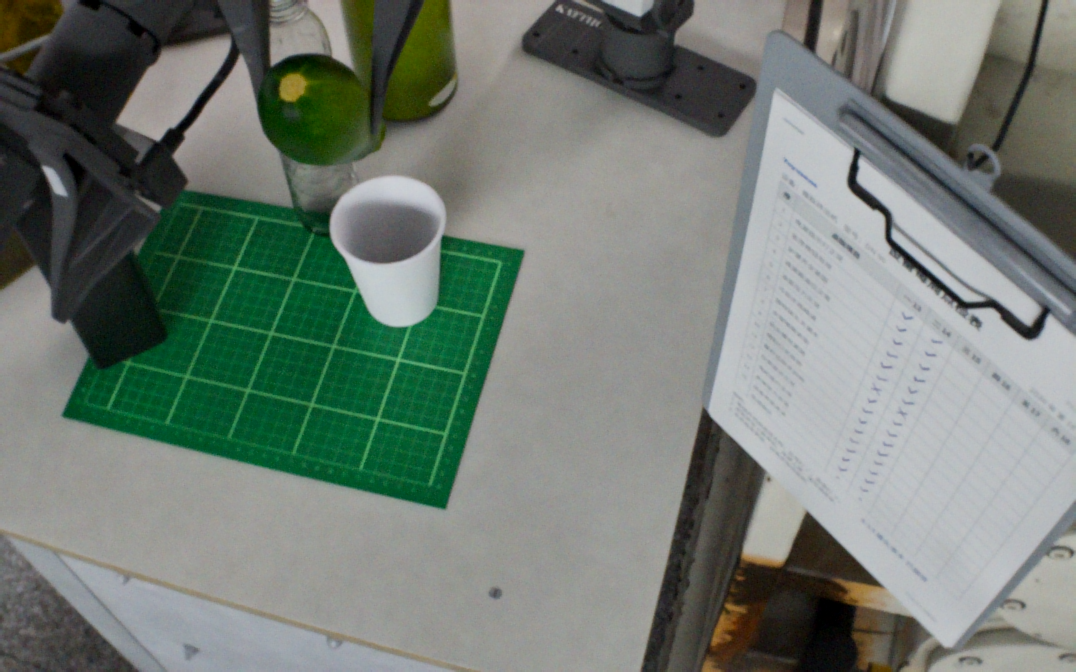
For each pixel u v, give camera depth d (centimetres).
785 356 65.8
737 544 97.3
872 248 53.7
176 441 85.3
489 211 95.6
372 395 86.9
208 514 82.5
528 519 81.9
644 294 91.2
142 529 81.9
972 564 61.8
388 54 55.6
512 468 83.9
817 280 58.9
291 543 81.3
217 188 97.6
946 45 45.1
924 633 95.4
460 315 90.3
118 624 109.0
